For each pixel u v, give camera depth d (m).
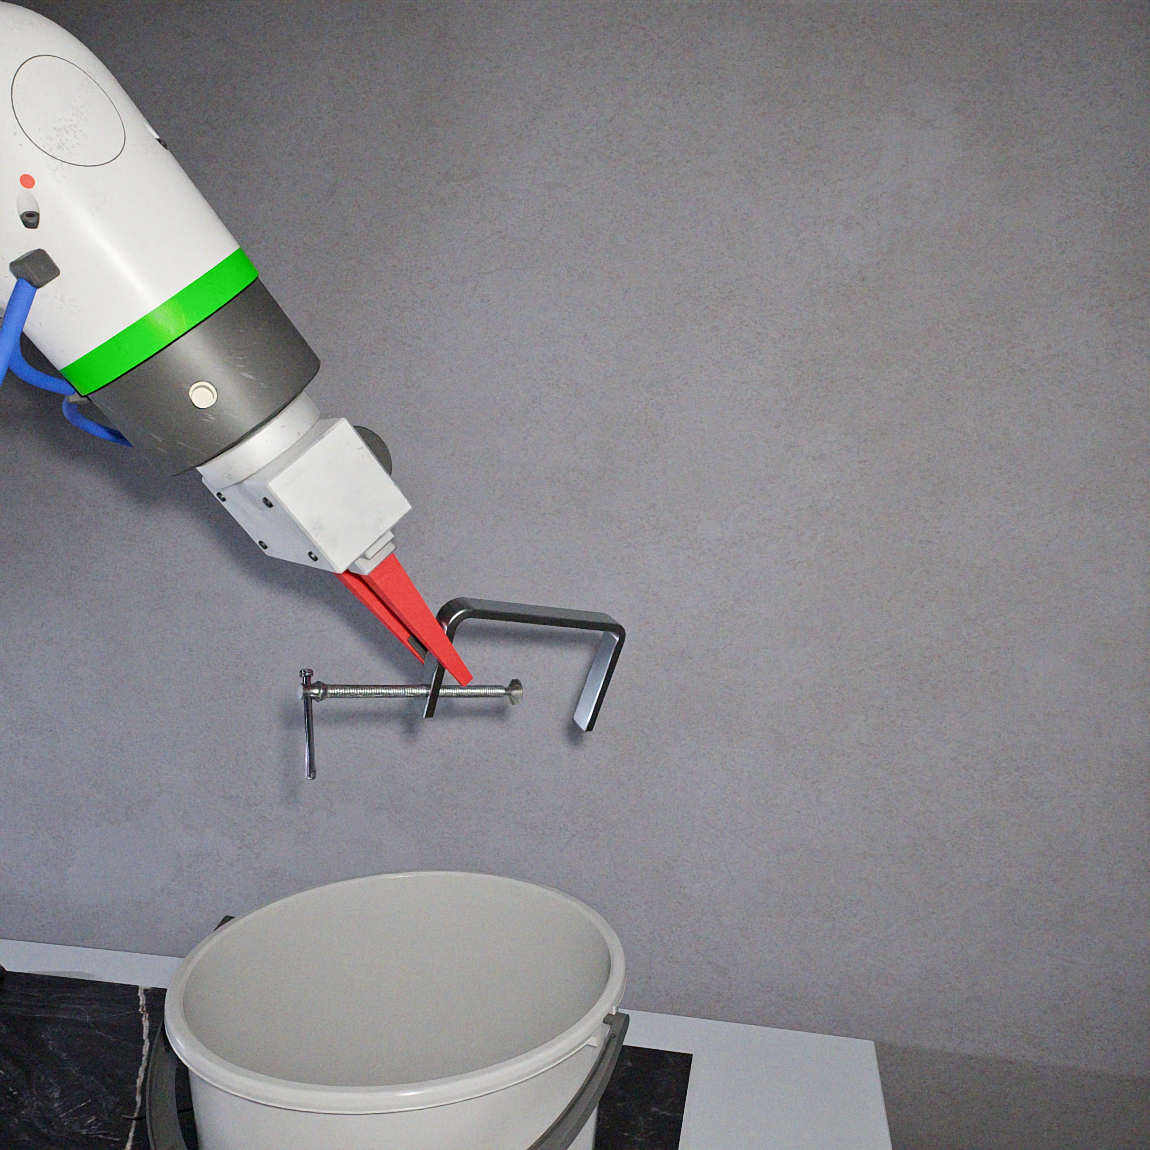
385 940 0.734
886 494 0.963
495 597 1.060
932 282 0.935
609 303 1.002
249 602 1.124
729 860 1.033
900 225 0.936
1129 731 0.937
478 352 1.037
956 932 0.991
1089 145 0.896
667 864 1.048
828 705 0.995
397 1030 0.737
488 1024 0.732
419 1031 0.740
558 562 1.041
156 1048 0.599
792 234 0.958
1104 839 0.952
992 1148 1.004
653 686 1.032
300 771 1.132
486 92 1.008
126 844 1.192
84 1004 1.015
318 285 1.068
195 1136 0.811
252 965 0.667
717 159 0.966
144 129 0.427
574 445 1.025
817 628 0.990
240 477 0.477
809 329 0.963
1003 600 0.950
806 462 0.976
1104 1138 0.980
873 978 1.013
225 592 1.130
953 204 0.925
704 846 1.038
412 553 1.076
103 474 1.148
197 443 0.450
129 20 1.084
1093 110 0.893
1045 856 0.965
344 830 1.127
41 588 1.182
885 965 1.009
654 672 1.031
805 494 0.979
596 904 1.070
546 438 1.031
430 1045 0.740
